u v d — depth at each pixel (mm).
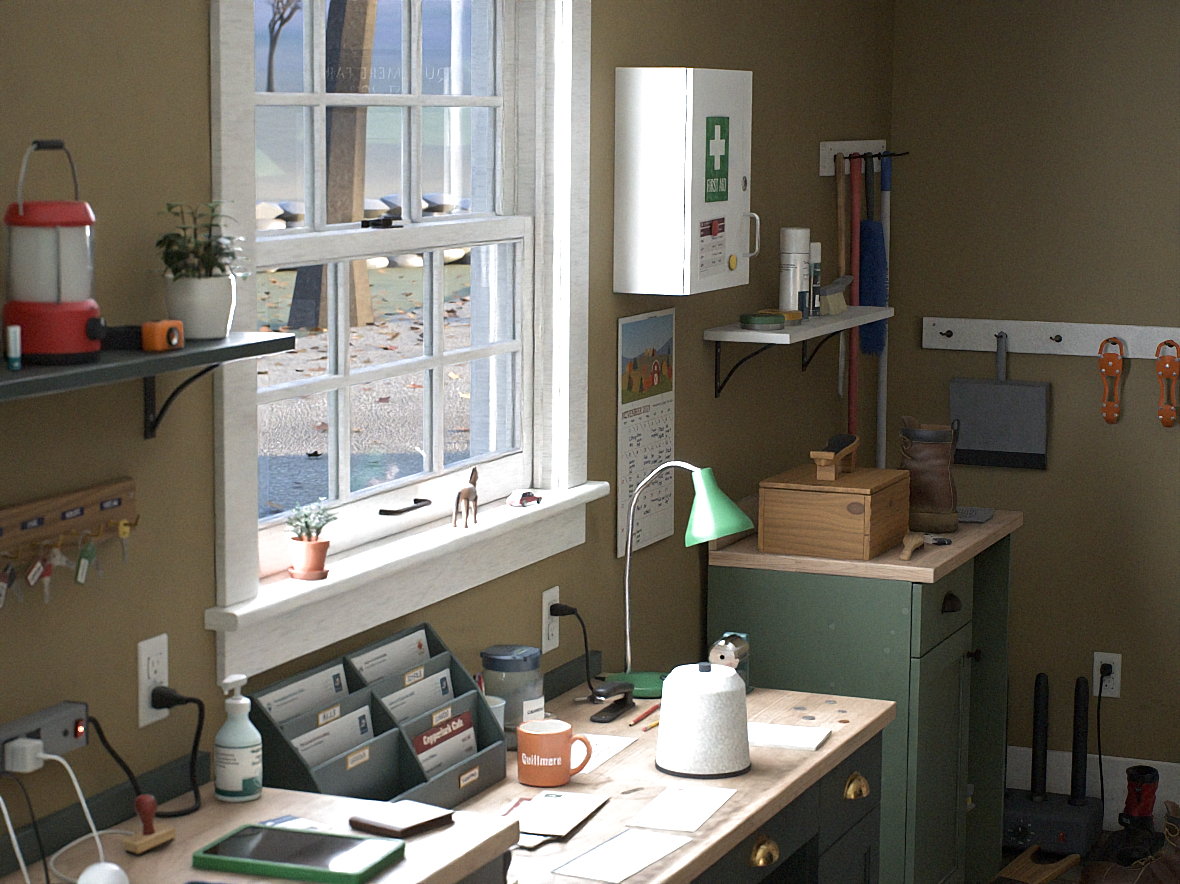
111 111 3210
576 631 4744
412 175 4217
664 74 4720
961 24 6406
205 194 3431
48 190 3094
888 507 5338
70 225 2915
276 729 3550
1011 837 6261
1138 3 6234
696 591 5346
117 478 3273
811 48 5852
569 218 4554
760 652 5312
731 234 4952
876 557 5264
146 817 3144
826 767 4211
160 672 3387
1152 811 6236
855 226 6127
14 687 3090
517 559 4432
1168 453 6338
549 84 4530
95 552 3172
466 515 4177
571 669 4674
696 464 5299
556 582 4641
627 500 4922
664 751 4089
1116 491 6399
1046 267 6398
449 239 4245
